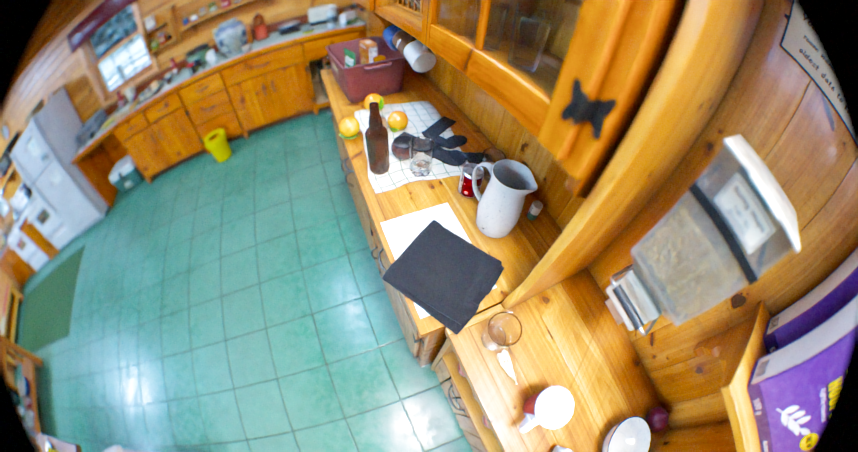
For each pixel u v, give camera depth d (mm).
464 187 818
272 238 1780
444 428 1213
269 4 1783
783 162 149
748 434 111
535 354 598
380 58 1086
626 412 498
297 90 2268
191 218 1843
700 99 205
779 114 128
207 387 1182
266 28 1875
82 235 1630
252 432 1092
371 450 1129
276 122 2521
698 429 335
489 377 569
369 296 1600
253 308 1498
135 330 1259
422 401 1291
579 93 251
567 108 277
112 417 813
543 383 558
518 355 597
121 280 1449
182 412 1050
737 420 134
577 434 482
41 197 845
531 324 639
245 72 1857
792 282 155
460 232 778
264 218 1869
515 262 733
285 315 1496
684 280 281
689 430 364
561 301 674
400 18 660
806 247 122
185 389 1139
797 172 123
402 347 1448
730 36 112
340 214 1913
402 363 1399
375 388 1316
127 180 1928
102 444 619
